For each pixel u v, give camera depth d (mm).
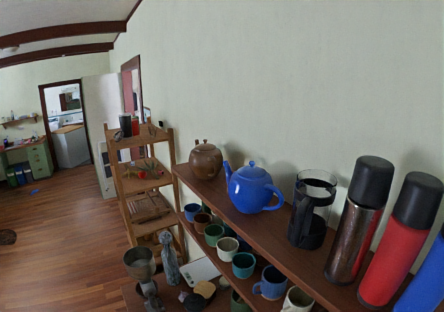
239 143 871
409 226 243
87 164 5166
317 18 467
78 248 2422
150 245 1891
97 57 4543
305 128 586
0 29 1430
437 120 292
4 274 1713
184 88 1222
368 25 366
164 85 1508
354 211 326
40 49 2987
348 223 339
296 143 624
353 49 414
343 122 481
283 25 563
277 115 668
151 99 1865
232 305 873
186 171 942
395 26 316
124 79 3126
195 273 1160
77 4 1557
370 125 423
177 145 1489
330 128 517
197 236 925
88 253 2363
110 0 1656
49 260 2135
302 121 590
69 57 4192
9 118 3681
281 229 568
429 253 228
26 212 3019
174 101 1391
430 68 281
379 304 290
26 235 2479
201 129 1133
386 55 354
